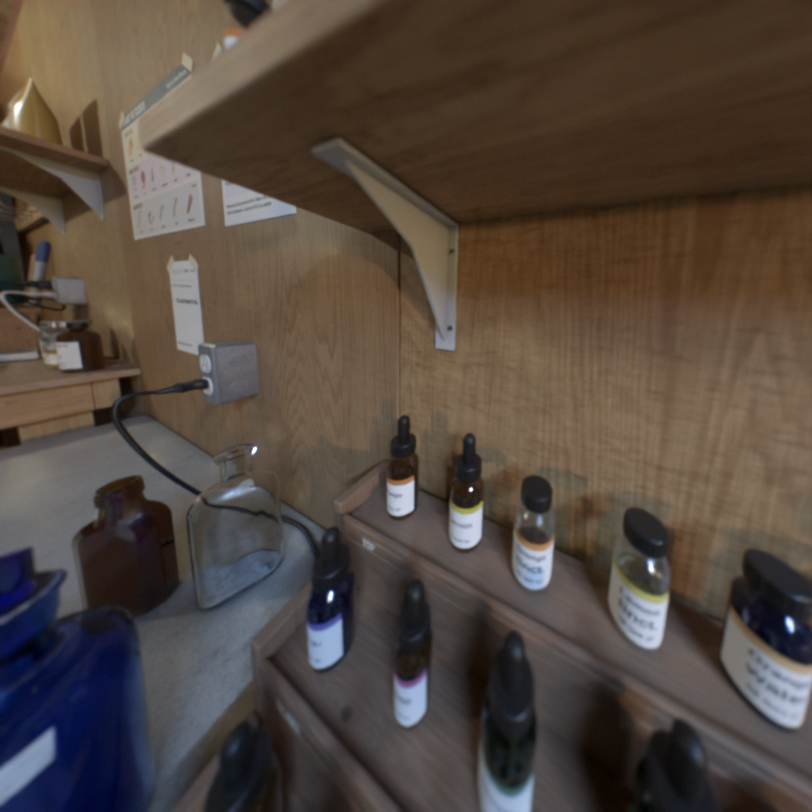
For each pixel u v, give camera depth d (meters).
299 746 0.145
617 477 0.184
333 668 0.164
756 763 0.104
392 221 0.157
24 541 0.312
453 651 0.170
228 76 0.088
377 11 0.062
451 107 0.091
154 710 0.191
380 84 0.083
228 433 0.458
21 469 0.433
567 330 0.190
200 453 0.498
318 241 0.302
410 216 0.171
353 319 0.289
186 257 0.465
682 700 0.123
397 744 0.137
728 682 0.129
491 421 0.225
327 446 0.333
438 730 0.142
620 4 0.058
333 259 0.294
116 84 0.534
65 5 0.632
